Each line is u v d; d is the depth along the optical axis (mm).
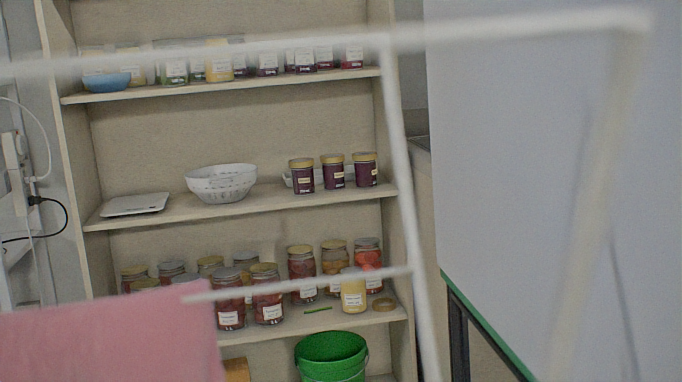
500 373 1757
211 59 238
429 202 1791
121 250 2126
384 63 682
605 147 283
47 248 2077
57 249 2099
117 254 2126
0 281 1709
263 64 1840
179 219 1834
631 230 709
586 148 785
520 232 1017
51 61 230
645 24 254
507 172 1042
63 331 595
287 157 2149
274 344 2276
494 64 1046
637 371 729
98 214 1917
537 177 932
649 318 694
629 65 262
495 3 1015
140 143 2067
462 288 1358
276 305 1978
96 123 2034
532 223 967
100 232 2004
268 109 2108
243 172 2043
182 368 619
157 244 2140
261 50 240
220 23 2031
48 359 591
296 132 2137
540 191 927
